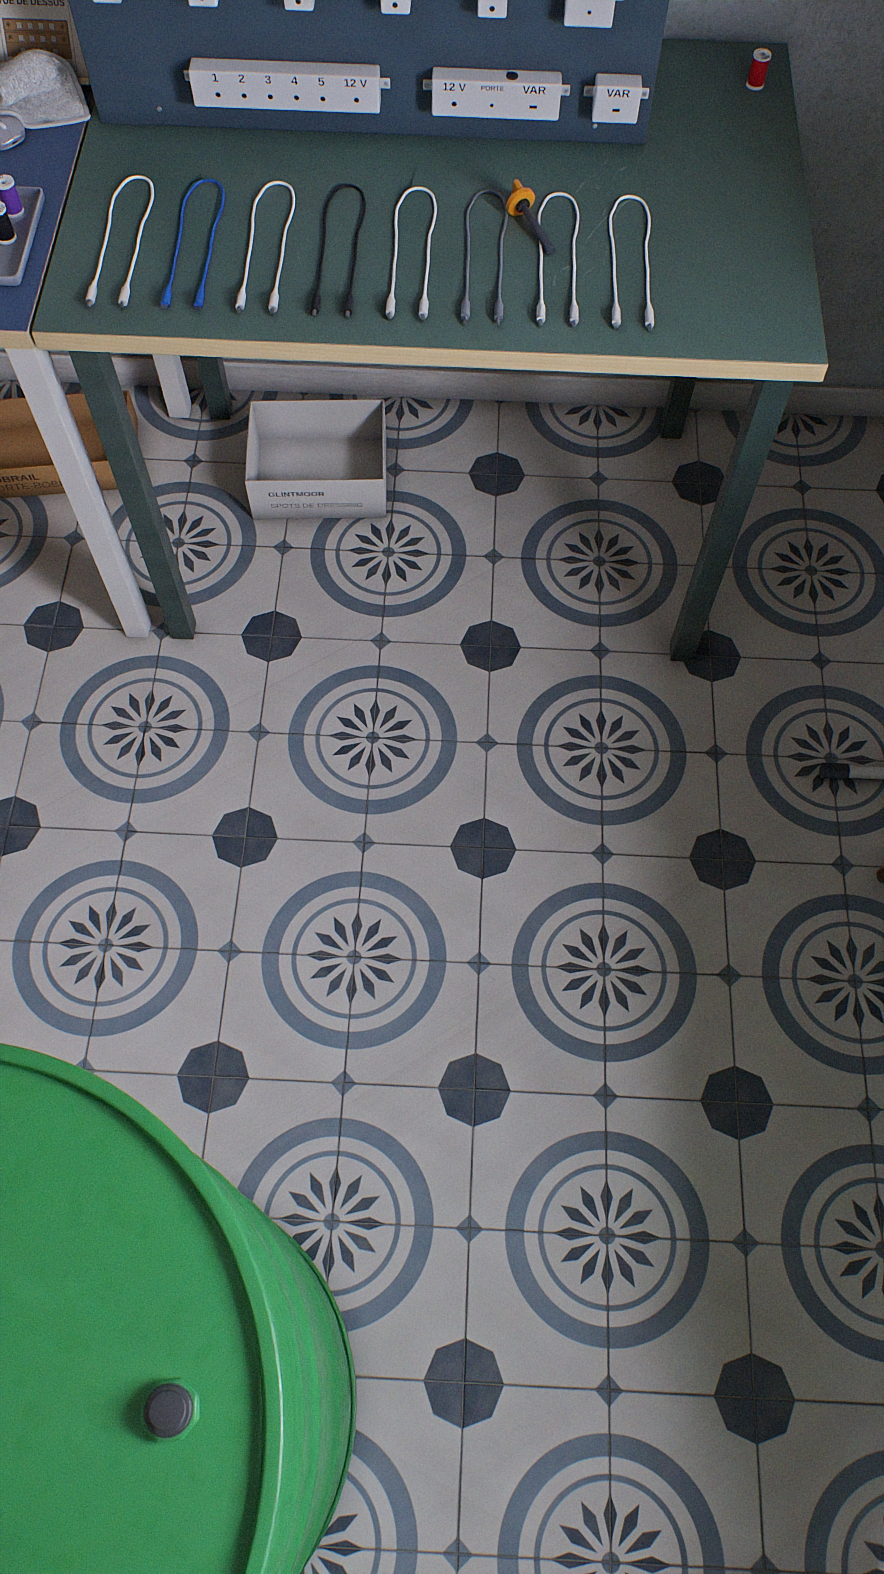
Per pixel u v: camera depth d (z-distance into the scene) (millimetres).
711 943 1936
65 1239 906
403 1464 1607
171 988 1894
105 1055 1846
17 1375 865
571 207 1592
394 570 2256
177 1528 825
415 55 1552
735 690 2147
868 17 1737
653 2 1478
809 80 1825
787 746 2097
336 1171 1776
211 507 2318
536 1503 1589
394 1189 1763
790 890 1978
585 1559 1562
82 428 2395
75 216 1575
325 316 1499
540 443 2397
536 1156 1786
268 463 2359
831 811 2042
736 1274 1716
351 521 2306
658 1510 1587
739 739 2102
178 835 2011
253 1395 861
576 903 1964
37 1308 885
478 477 2357
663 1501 1591
